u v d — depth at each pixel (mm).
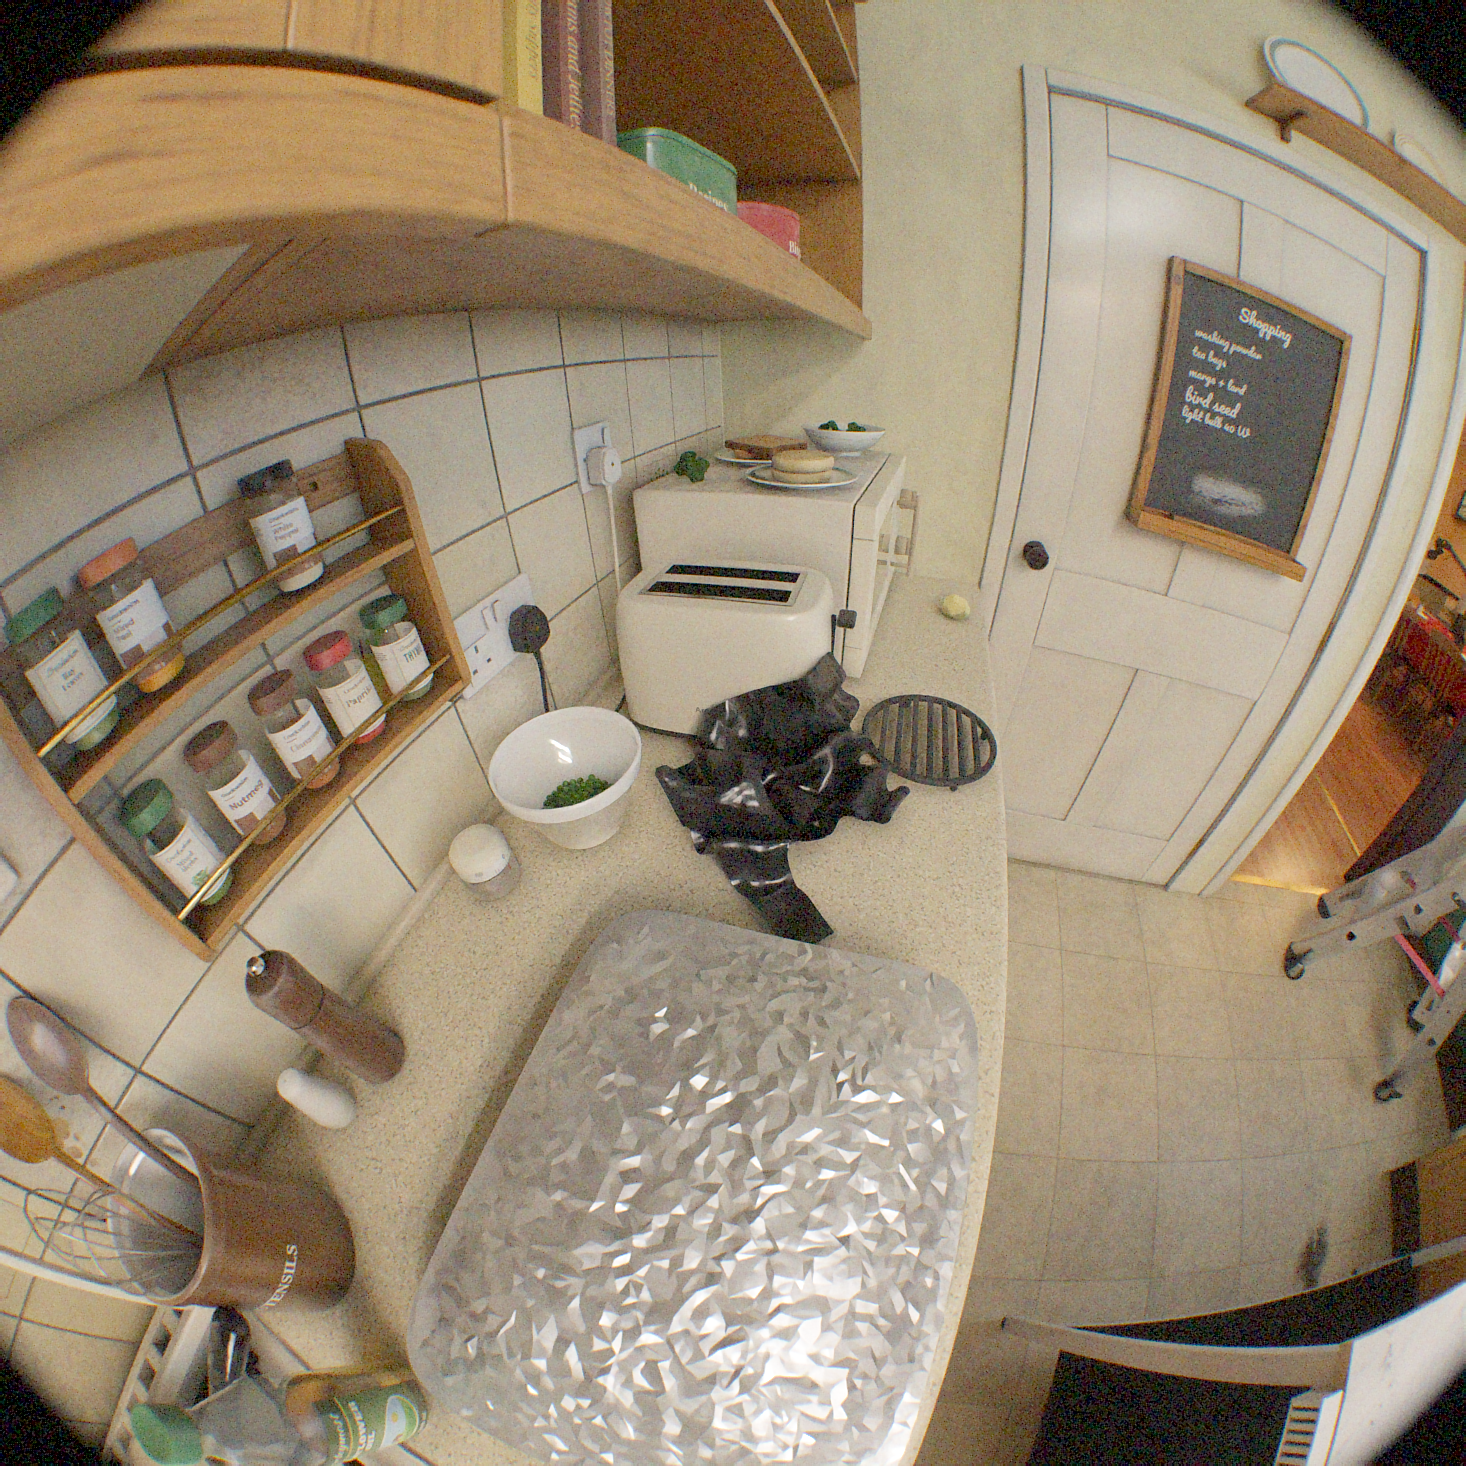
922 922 469
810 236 691
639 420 714
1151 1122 891
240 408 215
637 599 582
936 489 988
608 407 632
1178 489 774
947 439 913
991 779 610
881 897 494
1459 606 1841
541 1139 248
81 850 165
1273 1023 979
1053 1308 611
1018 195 544
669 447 824
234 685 276
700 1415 123
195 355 160
